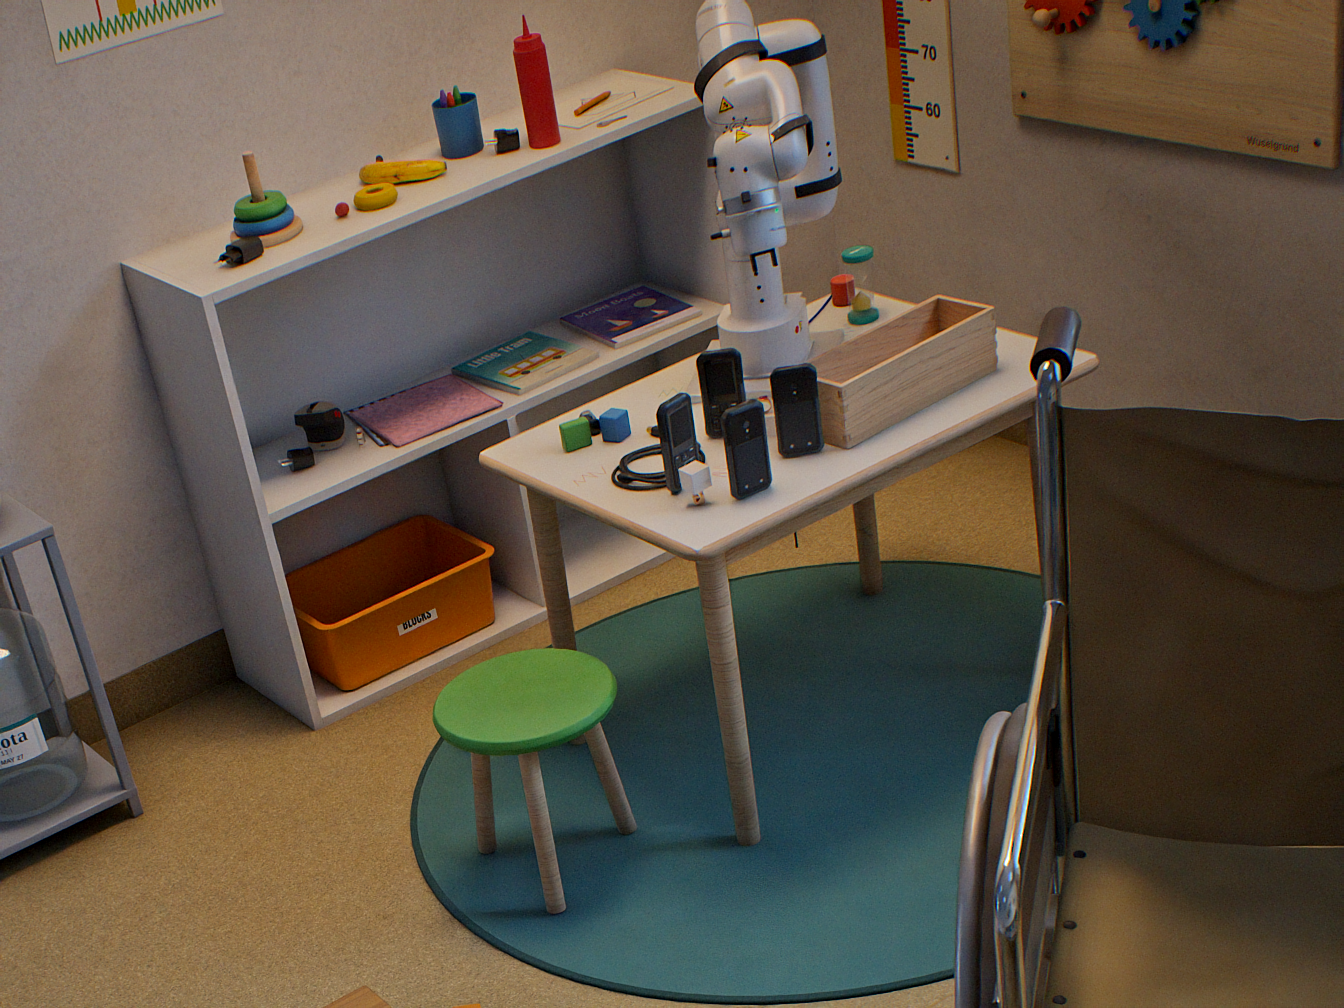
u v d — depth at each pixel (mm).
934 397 3232
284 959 3358
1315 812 2279
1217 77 3473
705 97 3091
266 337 3875
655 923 3231
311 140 3793
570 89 3987
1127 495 2147
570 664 3286
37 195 3588
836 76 4237
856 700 3615
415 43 3821
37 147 3558
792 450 3181
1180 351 3811
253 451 3935
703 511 3108
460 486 4133
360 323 3958
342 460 3822
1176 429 2102
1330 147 3356
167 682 4060
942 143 4066
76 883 3656
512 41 3914
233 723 3990
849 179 4336
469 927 3319
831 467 3138
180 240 3734
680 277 4120
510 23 3898
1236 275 3637
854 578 3947
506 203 4014
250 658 4026
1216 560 2159
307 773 3793
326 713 3912
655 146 4006
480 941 3293
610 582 4112
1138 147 3692
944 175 4108
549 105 3702
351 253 3895
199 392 3659
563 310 4165
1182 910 2225
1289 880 2242
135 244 3705
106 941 3497
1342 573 2129
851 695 3631
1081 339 3997
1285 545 2140
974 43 3899
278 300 3859
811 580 3973
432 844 3523
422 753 3769
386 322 3984
